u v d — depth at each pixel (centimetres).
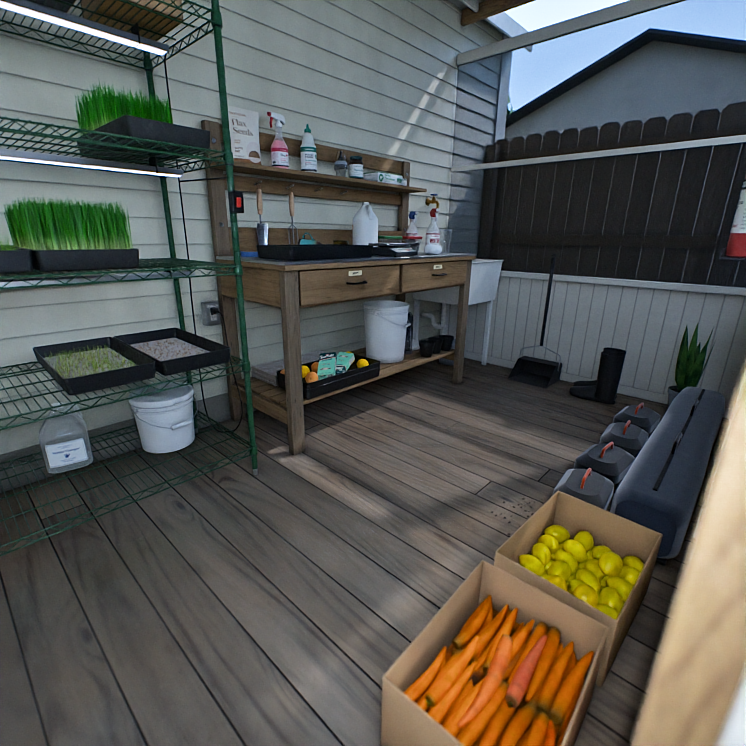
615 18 243.8
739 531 24.6
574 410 257.1
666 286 252.7
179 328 207.1
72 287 171.7
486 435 223.3
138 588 124.6
